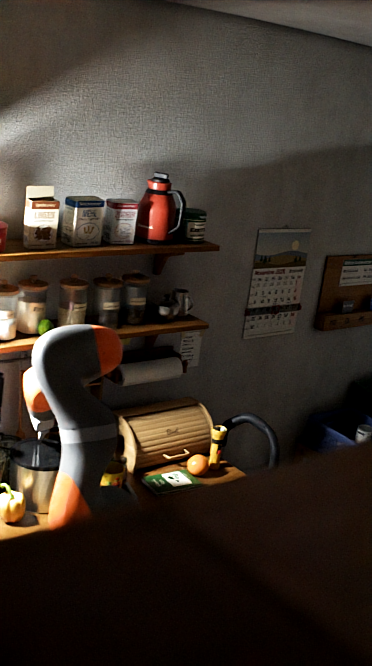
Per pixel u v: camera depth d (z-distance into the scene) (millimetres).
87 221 2382
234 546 270
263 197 2992
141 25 2417
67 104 2364
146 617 227
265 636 223
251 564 260
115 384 2861
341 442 3395
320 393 3619
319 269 3325
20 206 2390
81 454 1780
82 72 2355
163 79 2541
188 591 242
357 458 354
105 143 2496
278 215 3072
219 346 3116
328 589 250
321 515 297
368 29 2431
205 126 2712
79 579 241
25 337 2395
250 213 2979
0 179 2317
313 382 3559
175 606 233
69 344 1791
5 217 2372
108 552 258
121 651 210
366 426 3583
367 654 218
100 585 239
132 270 2735
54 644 209
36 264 2496
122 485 2573
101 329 1844
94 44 2344
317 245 3268
